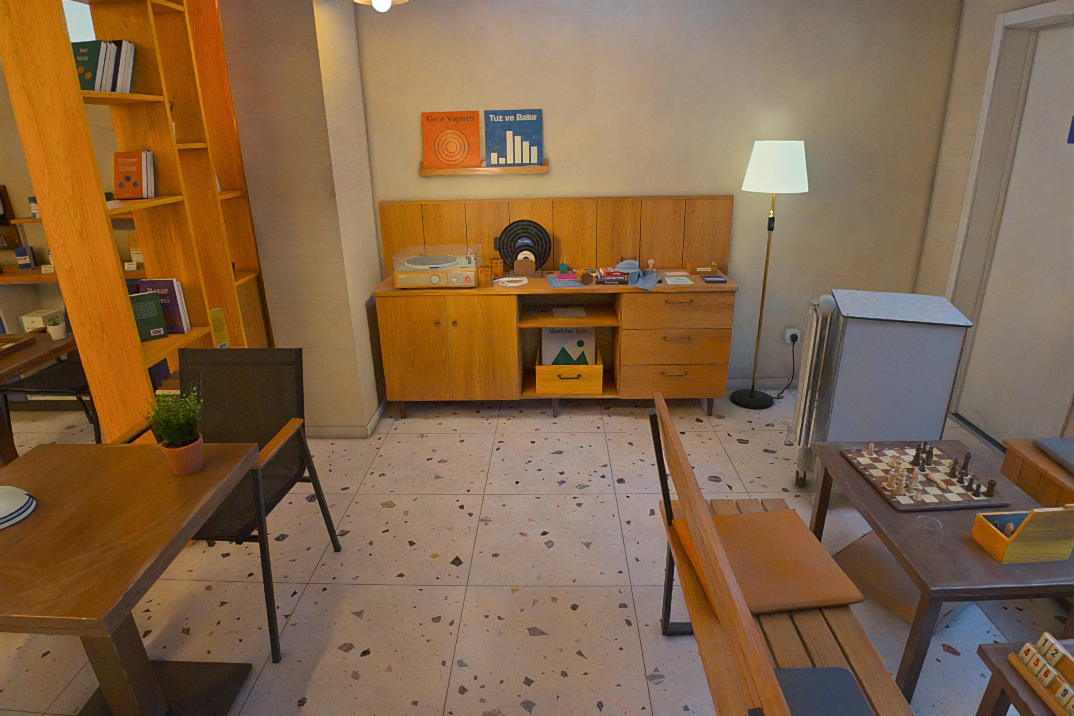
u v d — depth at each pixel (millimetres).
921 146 3246
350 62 3038
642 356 3266
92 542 1271
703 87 3183
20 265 3490
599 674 1814
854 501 1877
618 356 3313
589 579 2212
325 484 2859
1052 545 1520
